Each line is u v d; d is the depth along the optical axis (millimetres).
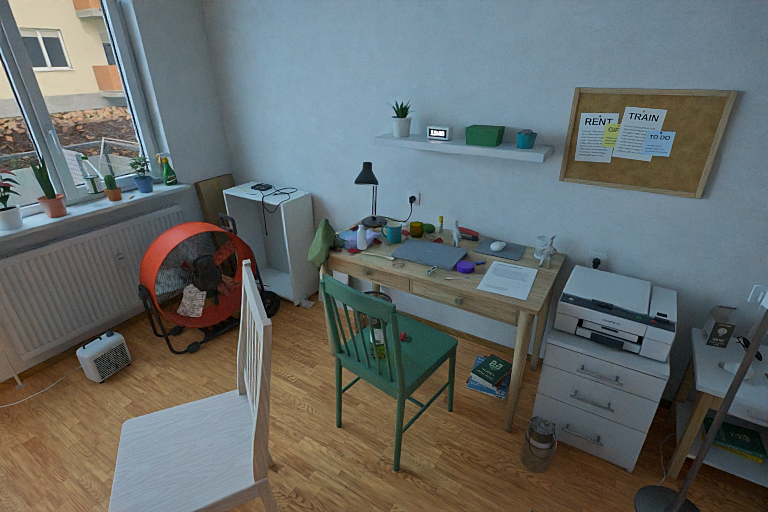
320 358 2472
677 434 1755
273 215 3135
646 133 1679
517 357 1759
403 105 2235
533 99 1873
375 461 1834
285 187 2994
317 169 2756
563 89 1793
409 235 2291
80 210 2374
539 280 1809
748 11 1403
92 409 2135
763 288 1672
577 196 1931
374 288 2777
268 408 1177
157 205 2799
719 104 1525
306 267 2972
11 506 1673
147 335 2707
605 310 1621
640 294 1700
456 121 2108
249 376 1431
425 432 1972
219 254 2639
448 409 2080
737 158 1567
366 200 2630
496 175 2104
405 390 1621
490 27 1855
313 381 2296
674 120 1615
